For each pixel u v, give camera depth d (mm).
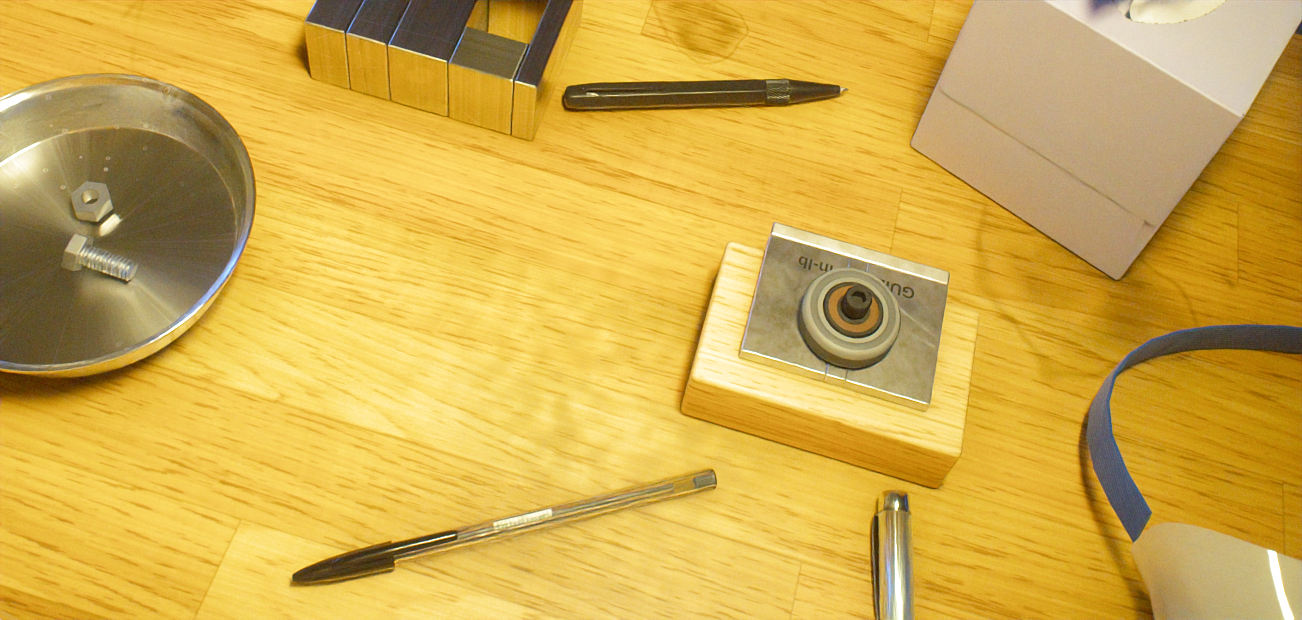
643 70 628
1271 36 520
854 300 503
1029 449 537
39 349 500
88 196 536
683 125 612
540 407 523
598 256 566
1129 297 585
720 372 505
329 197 567
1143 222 556
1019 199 595
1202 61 508
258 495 490
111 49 599
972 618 494
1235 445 549
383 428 510
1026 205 594
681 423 526
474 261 557
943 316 523
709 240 577
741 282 529
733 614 485
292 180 570
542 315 546
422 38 574
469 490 500
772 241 534
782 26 655
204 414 505
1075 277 588
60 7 609
